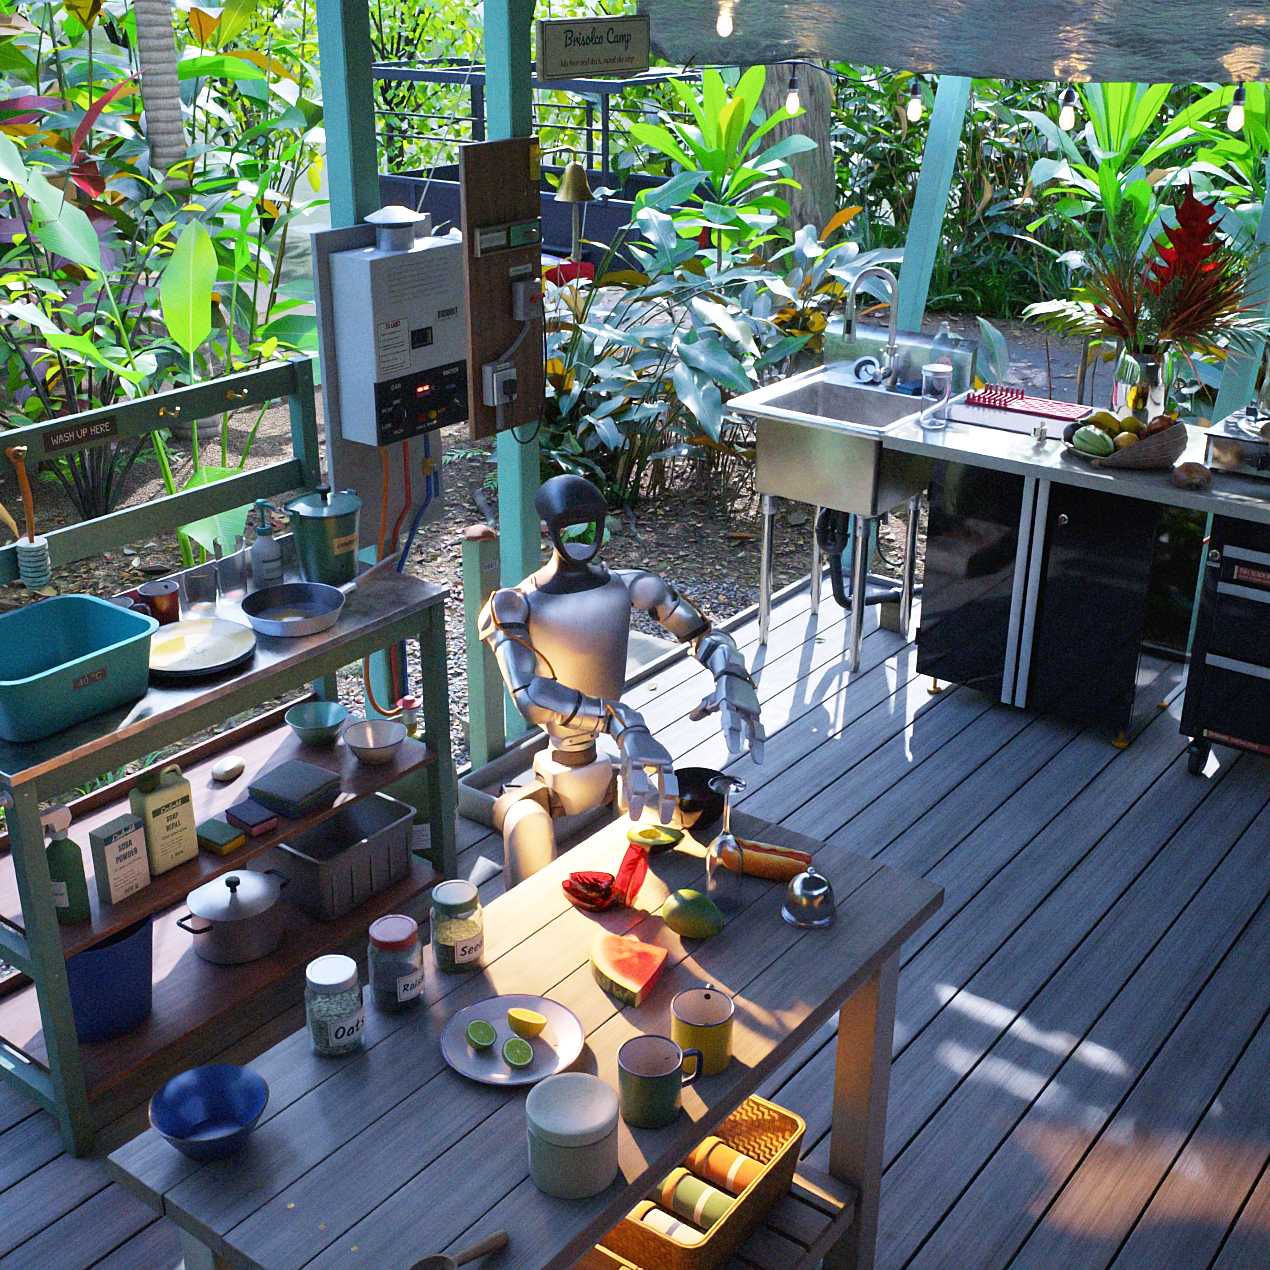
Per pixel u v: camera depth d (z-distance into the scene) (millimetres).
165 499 3363
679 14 4993
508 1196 1888
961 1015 3498
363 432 3736
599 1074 2094
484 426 4199
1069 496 4468
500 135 4062
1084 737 4740
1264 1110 3211
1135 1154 3093
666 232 6527
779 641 5402
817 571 5543
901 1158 3082
